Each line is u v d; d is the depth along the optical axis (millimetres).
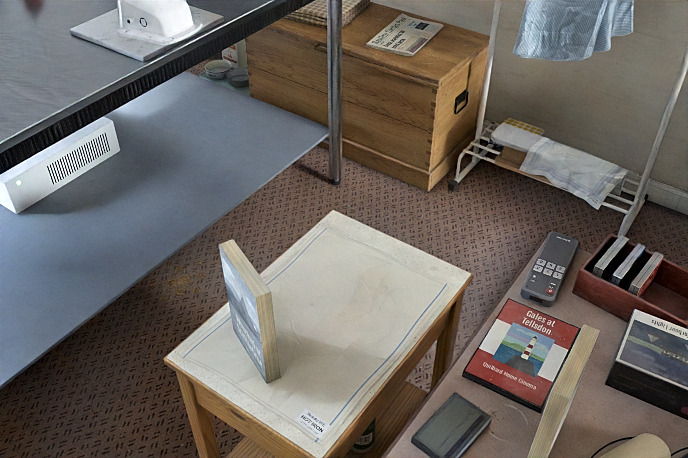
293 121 2570
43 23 1772
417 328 1166
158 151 2420
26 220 2131
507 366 1088
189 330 2093
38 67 1585
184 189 2253
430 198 2589
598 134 2579
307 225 2469
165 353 2025
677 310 1189
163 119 2581
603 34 2110
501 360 1098
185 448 1785
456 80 2446
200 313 2146
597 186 2306
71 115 1432
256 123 2559
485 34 2633
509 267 2307
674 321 1105
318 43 2517
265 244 2391
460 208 2544
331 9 2190
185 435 1815
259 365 1075
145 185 2269
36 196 2191
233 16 1795
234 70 3271
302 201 2573
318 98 2706
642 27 2261
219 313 1191
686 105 2315
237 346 1135
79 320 1818
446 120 2516
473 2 2587
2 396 1901
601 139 2583
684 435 1005
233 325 1145
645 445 950
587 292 1203
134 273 1955
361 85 2534
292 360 1114
